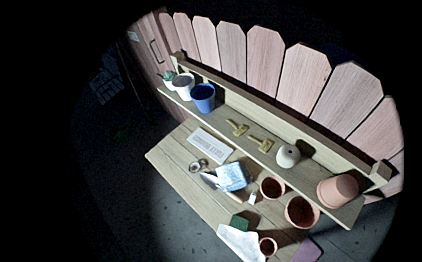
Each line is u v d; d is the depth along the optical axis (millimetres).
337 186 415
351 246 1356
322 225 1479
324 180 501
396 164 380
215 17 1771
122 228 1596
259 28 398
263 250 716
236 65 581
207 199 871
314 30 1914
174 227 1578
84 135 2289
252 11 1715
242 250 743
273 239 687
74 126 2442
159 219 1623
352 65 306
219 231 791
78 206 1735
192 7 1612
